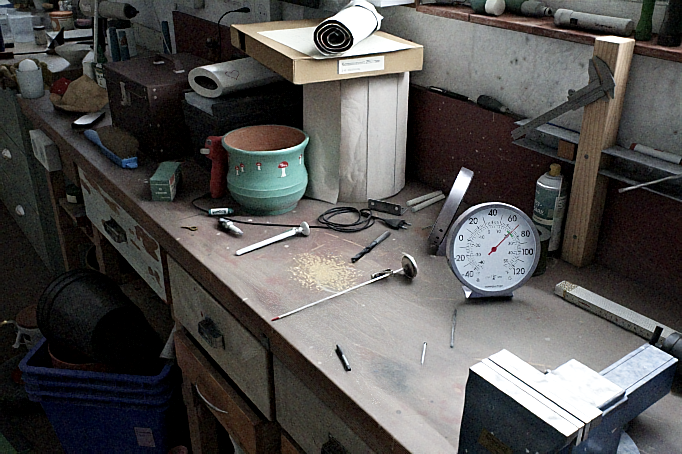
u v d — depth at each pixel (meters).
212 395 1.335
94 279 1.798
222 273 1.185
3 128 2.716
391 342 1.003
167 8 2.531
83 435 1.856
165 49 2.429
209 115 1.491
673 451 0.808
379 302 1.101
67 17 3.082
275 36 1.405
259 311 1.077
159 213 1.406
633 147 1.105
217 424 1.819
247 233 1.324
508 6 1.313
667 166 1.037
